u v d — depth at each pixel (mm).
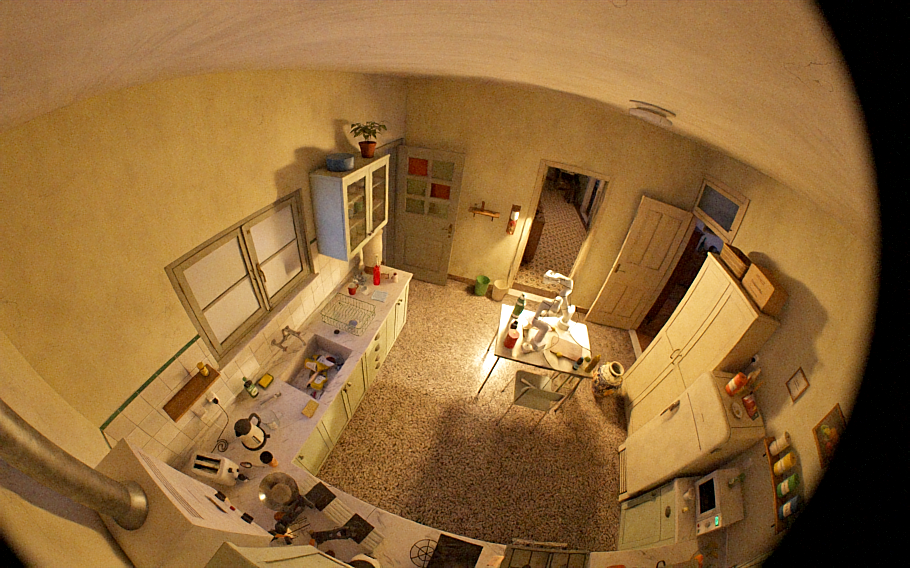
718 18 78
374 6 354
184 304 1193
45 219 467
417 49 807
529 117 2771
